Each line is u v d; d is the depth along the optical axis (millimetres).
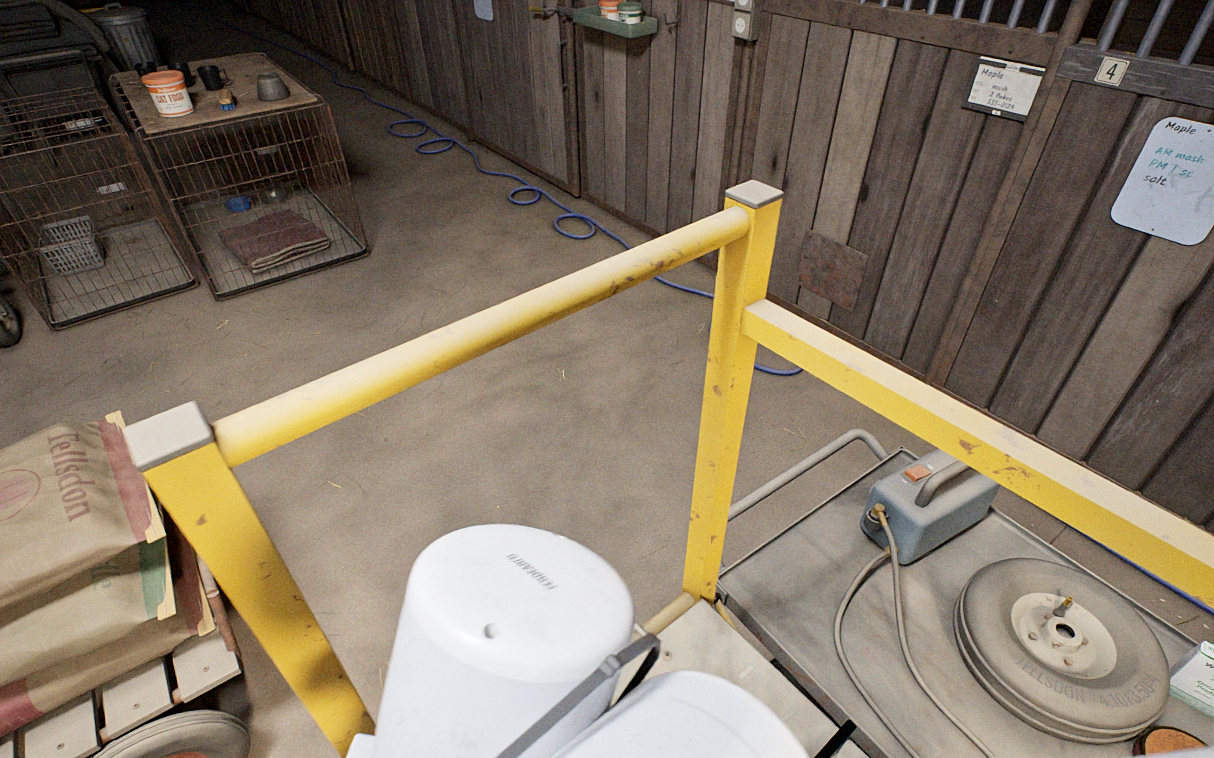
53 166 4469
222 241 3546
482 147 4645
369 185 4163
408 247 3516
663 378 2627
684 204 3249
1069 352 2014
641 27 2847
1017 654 873
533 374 2661
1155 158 1652
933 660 954
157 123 2724
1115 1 1645
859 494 1197
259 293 3178
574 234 3551
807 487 2174
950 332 2303
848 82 2302
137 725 1290
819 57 2351
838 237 2597
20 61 3927
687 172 3139
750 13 2437
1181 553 353
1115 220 1773
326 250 3472
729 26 2611
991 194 2066
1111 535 379
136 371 2717
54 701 1251
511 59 3865
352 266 3367
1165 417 1875
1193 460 1862
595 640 249
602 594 276
